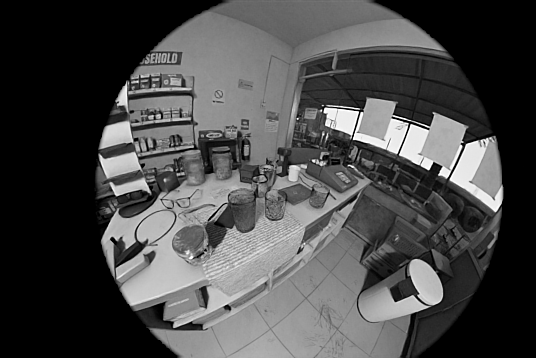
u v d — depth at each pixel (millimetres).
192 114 1115
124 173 181
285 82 1748
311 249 875
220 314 453
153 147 819
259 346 413
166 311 191
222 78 1103
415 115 2180
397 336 430
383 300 542
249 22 693
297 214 466
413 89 1283
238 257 257
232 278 246
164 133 932
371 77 1631
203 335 350
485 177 322
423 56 397
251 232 338
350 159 5143
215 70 970
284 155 662
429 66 603
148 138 723
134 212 212
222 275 215
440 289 316
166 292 120
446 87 691
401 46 462
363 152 5933
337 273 1055
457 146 495
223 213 365
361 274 1055
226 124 1547
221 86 1166
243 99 1496
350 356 370
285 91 1832
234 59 1020
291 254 457
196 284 173
